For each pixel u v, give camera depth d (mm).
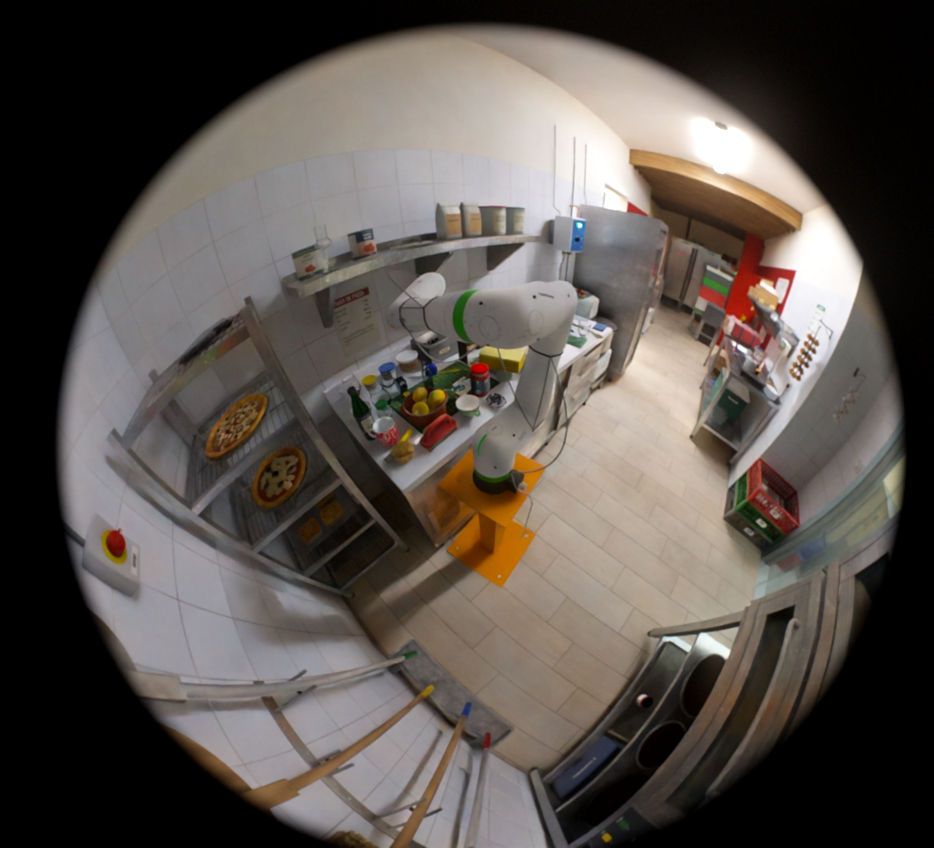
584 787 314
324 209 574
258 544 638
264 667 340
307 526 1018
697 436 2059
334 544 1337
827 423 613
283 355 829
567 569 1409
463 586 1376
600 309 2132
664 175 1390
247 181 267
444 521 1292
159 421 421
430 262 976
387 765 302
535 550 1506
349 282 871
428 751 483
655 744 351
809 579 222
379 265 687
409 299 628
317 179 458
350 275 638
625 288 1806
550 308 436
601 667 985
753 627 349
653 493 1700
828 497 572
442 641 1159
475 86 363
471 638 1171
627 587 1284
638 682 759
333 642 785
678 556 1353
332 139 350
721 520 1459
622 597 1248
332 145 373
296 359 887
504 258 1247
